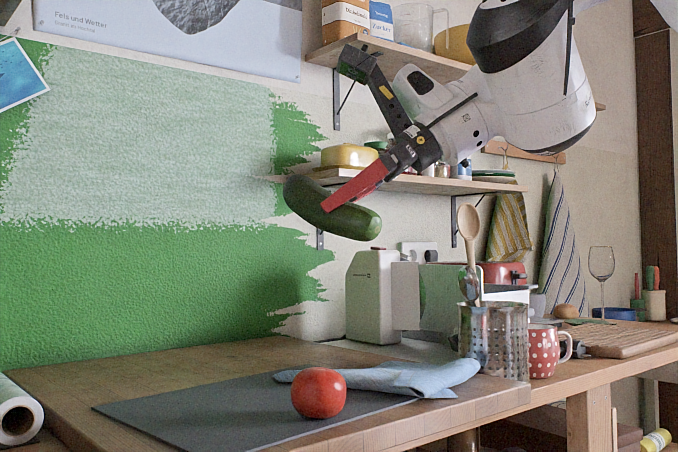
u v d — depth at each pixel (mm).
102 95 1151
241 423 678
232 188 1327
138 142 1193
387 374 834
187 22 1264
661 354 1262
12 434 712
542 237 2126
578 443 1111
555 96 595
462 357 977
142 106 1201
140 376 953
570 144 631
